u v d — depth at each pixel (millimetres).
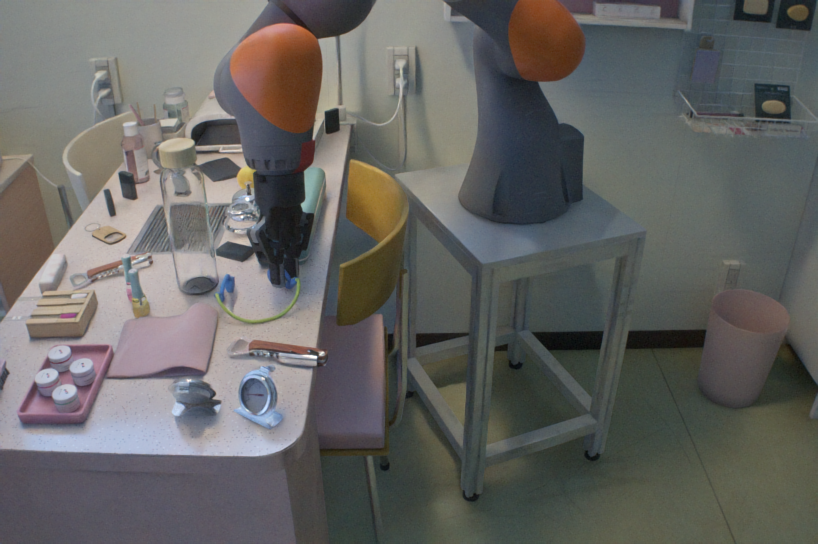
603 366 1720
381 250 1150
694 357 2222
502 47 1357
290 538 967
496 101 1478
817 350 1944
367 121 1778
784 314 1952
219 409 920
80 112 1839
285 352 1000
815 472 1796
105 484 913
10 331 1058
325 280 1178
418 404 2055
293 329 1066
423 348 2039
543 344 2246
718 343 1949
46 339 1042
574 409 2031
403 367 1300
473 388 1564
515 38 1318
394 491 1784
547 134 1480
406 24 1742
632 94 1838
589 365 2196
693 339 2246
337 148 1651
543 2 1300
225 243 1256
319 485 1260
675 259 2101
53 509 941
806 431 1929
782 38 1750
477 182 1552
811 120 1868
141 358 993
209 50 1765
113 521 952
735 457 1856
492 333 1497
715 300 2017
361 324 1581
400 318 1244
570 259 1479
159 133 1606
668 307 2190
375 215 1422
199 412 913
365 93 1834
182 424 895
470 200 1572
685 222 2037
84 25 1717
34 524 959
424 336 2224
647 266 2113
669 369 2174
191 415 908
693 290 2159
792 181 1967
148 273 1199
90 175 1674
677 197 1995
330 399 1377
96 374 967
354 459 1876
